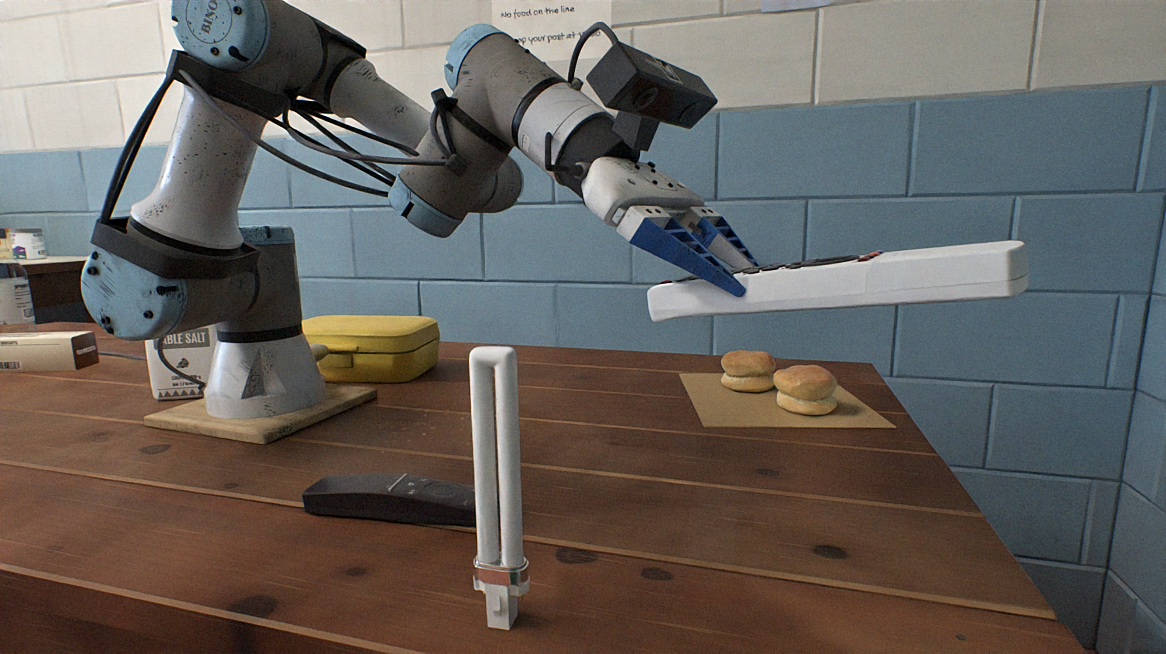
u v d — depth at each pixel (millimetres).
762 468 548
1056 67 1206
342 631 341
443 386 826
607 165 406
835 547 418
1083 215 1236
